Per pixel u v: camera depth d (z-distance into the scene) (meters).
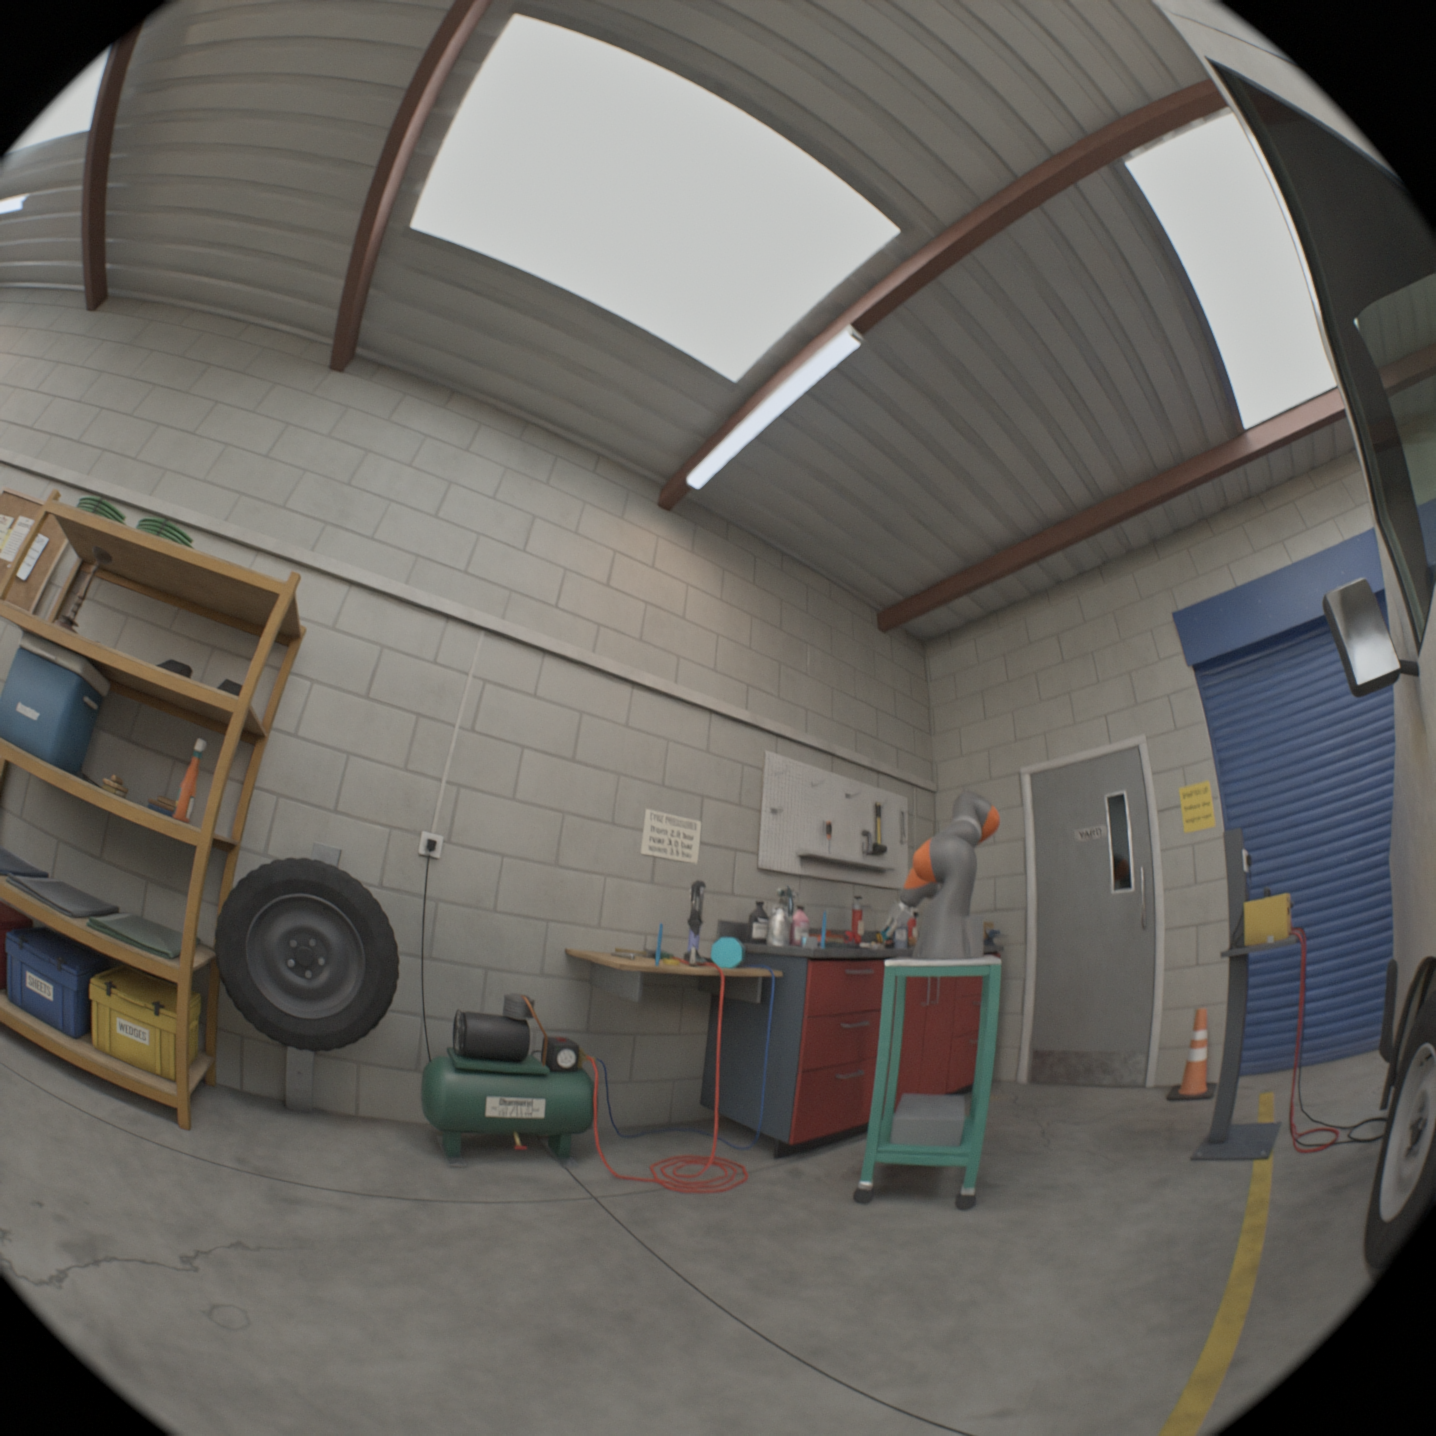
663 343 2.126
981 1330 0.503
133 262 1.046
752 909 2.615
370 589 1.968
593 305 1.943
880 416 2.386
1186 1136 1.079
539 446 2.628
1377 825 1.146
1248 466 1.828
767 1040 1.850
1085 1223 0.808
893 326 1.900
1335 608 0.530
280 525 1.775
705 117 1.119
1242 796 1.987
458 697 2.086
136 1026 0.816
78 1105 0.485
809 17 0.668
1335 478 1.405
